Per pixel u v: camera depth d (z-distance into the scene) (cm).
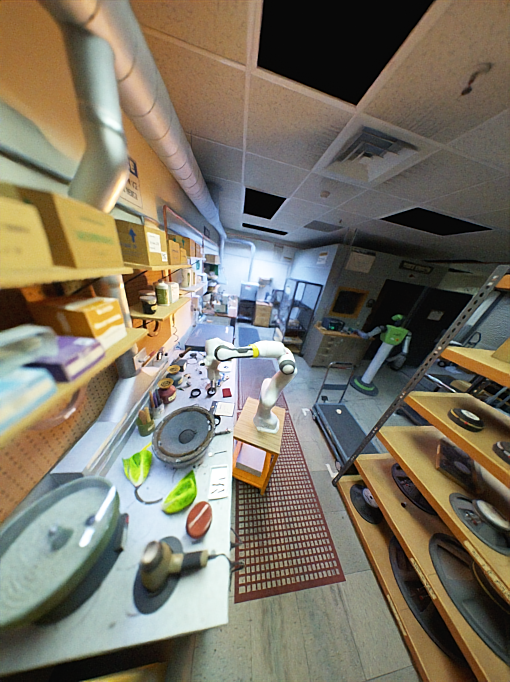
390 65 63.2
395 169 119.5
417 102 75.0
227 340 204.9
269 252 486.6
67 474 57.3
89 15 36.1
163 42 69.5
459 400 102.1
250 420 129.4
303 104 84.9
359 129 96.4
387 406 272.8
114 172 50.1
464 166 106.1
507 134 82.0
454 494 84.7
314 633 90.1
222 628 87.4
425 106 76.0
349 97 77.3
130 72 47.5
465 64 60.3
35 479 53.0
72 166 58.0
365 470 125.7
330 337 311.4
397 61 62.4
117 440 75.8
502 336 451.8
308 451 182.2
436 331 373.5
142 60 48.1
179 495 64.7
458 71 62.4
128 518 57.8
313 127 96.9
